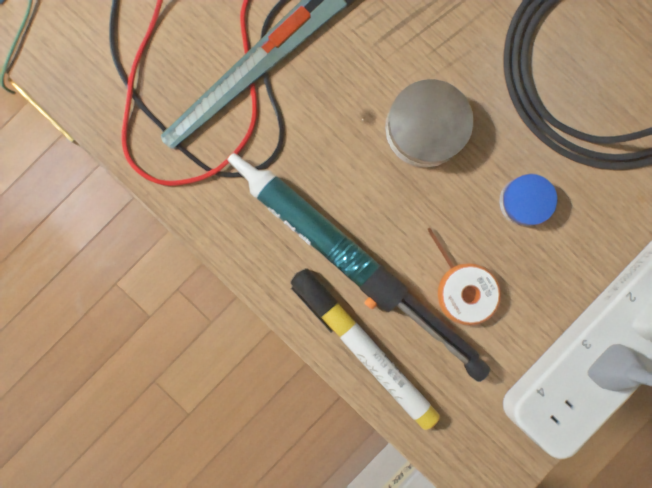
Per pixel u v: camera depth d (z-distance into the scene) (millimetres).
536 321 391
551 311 392
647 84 397
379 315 390
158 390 1117
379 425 387
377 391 388
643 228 394
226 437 1117
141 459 1113
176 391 1118
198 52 393
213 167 391
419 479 831
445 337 390
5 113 1128
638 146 396
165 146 391
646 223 394
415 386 389
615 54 398
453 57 396
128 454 1113
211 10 394
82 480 1110
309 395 1122
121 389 1116
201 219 390
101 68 392
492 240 392
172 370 1119
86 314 1119
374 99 394
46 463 1110
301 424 1120
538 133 390
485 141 394
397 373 376
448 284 380
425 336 390
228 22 394
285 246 390
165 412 1116
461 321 380
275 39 386
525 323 391
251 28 394
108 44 392
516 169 394
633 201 395
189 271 1125
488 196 393
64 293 1120
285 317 389
